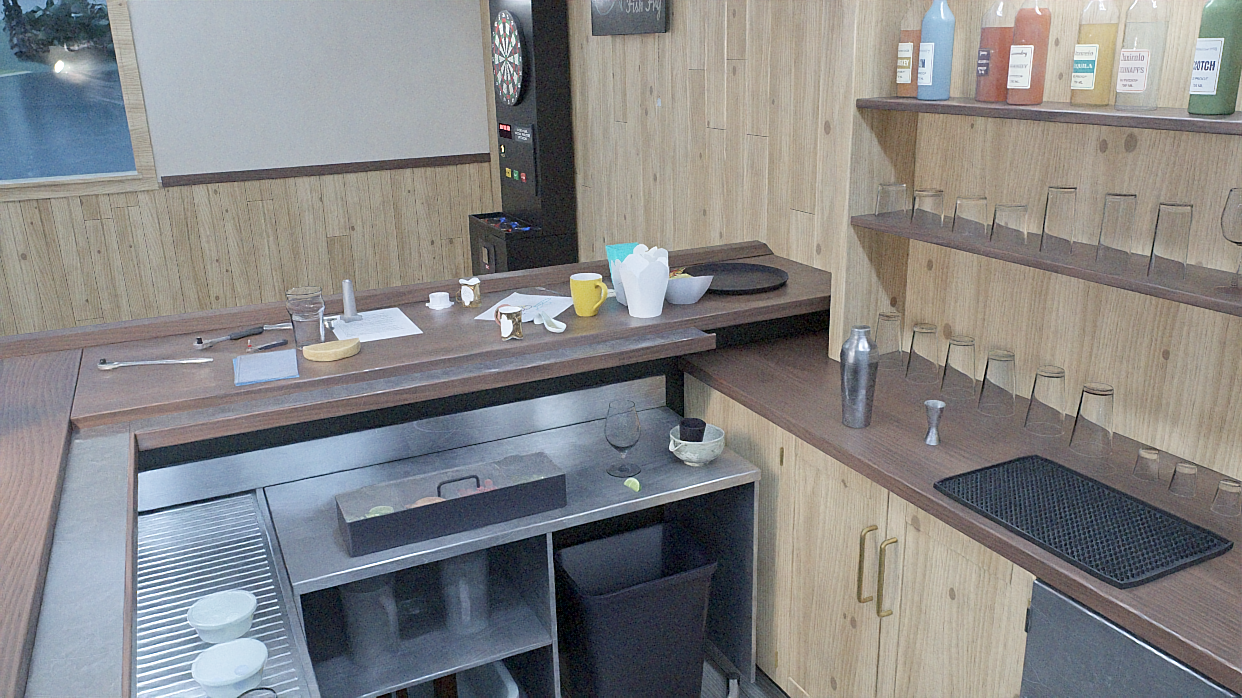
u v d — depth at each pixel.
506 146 5.154
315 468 2.432
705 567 2.449
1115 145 2.093
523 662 2.550
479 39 5.895
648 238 4.263
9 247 5.100
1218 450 1.988
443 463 2.496
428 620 2.368
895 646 2.128
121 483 1.765
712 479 2.366
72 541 1.558
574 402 2.713
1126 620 1.543
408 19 5.682
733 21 3.393
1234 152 1.865
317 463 2.431
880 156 2.596
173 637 1.794
